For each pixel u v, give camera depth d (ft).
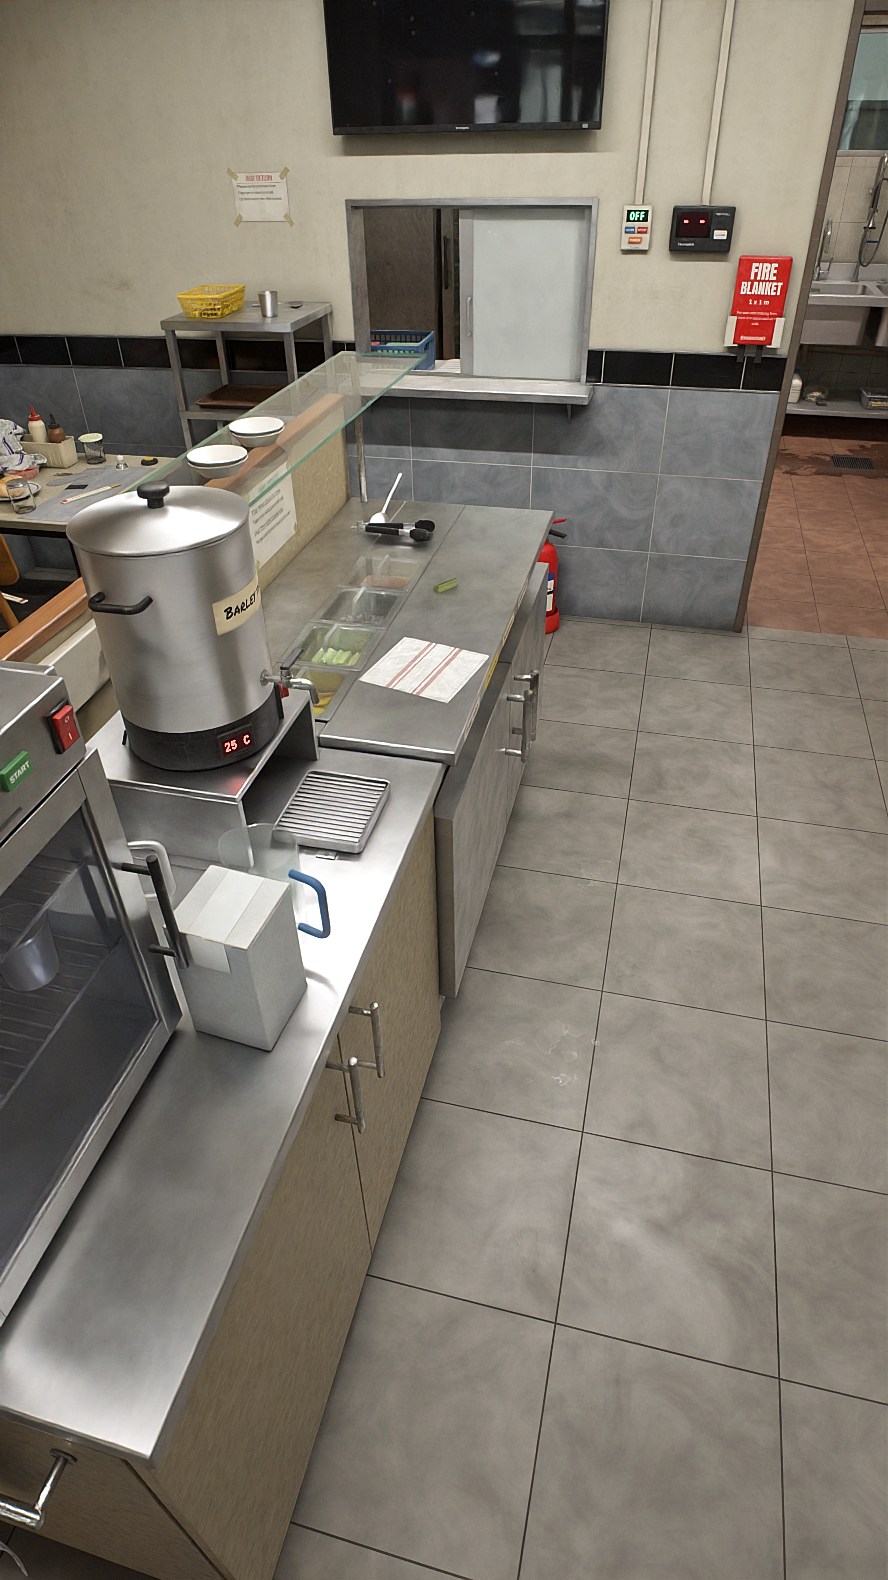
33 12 9.740
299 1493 4.633
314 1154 3.870
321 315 10.558
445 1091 6.571
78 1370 2.643
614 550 11.882
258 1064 3.506
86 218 10.977
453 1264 5.573
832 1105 6.395
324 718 5.353
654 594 12.116
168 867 3.955
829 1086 6.520
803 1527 4.459
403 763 5.098
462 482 11.837
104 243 11.110
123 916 3.115
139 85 9.941
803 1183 5.935
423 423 11.487
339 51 9.073
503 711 6.791
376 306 19.170
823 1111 6.359
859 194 17.834
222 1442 3.209
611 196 9.499
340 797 4.735
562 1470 4.691
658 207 9.453
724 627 12.150
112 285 11.410
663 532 11.568
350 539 7.608
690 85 8.754
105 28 9.675
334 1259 4.458
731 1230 5.698
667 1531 4.466
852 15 8.103
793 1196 5.865
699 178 9.205
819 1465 4.670
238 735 4.240
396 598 6.686
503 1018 7.088
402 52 8.949
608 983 7.346
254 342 11.388
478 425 11.328
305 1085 3.427
